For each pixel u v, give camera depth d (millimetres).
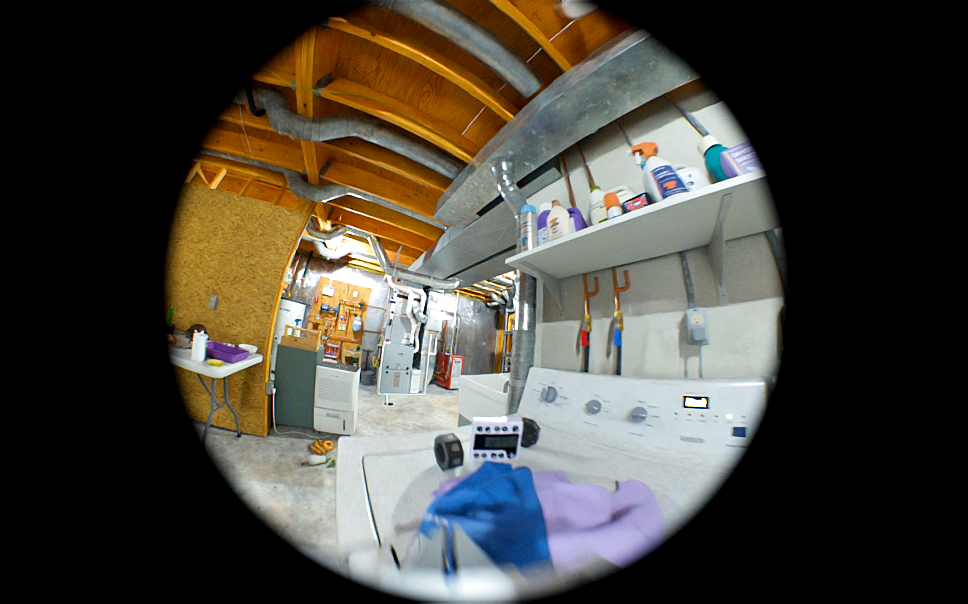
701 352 292
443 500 148
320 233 1806
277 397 965
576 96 450
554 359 717
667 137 391
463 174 1095
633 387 333
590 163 698
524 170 902
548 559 69
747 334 188
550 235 557
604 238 412
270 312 962
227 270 737
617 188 488
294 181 1004
